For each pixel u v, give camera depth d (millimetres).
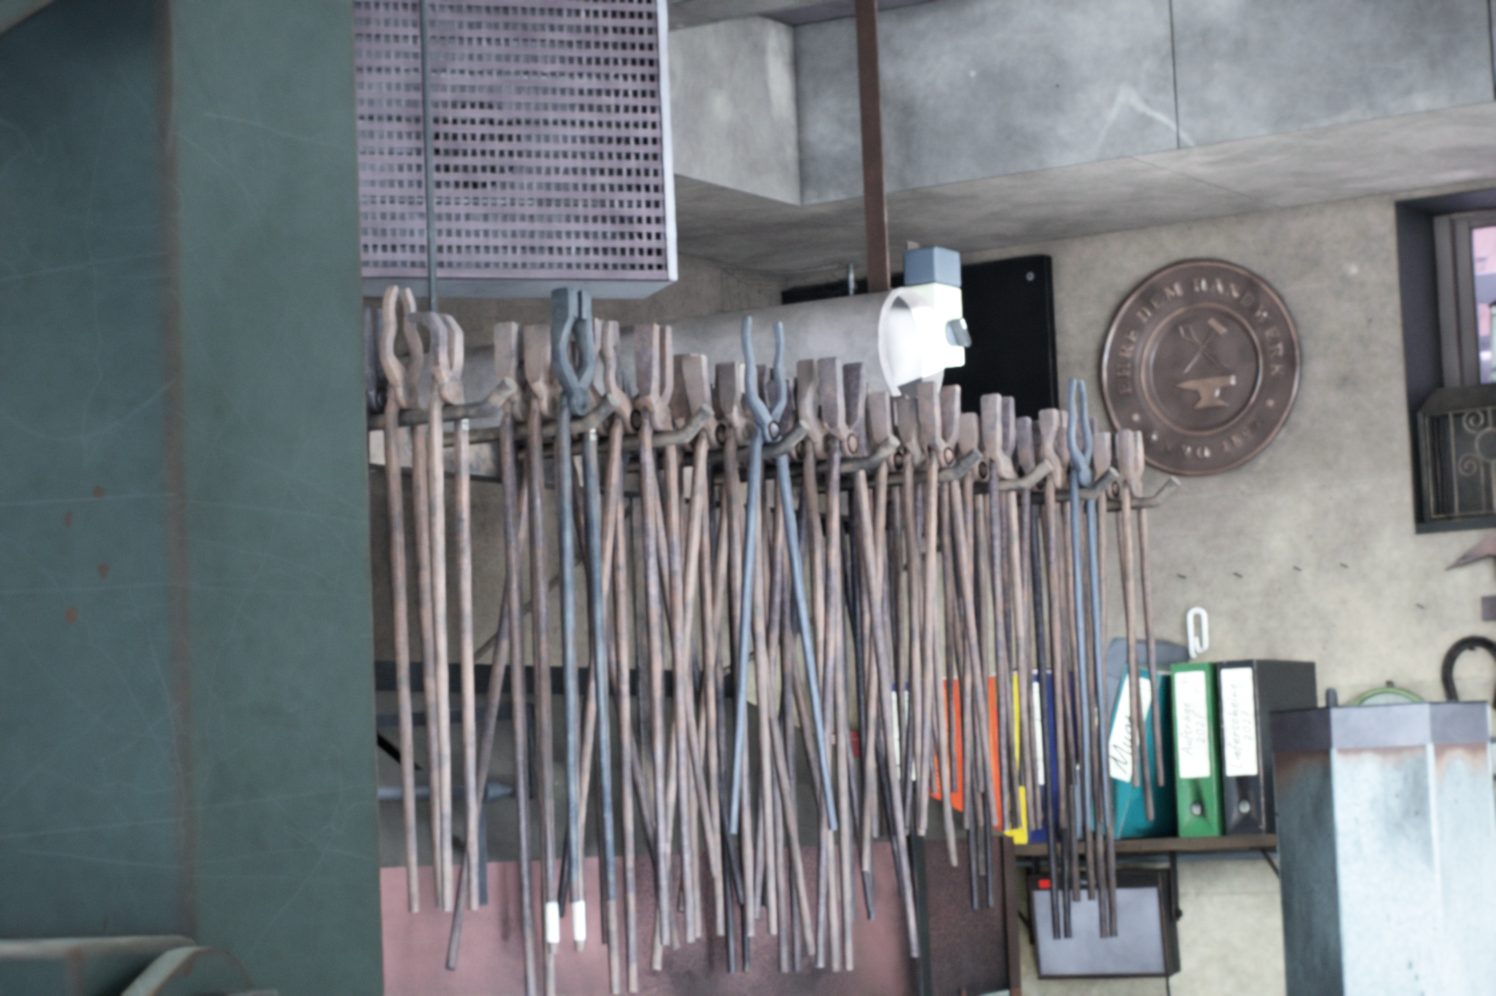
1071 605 4429
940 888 4473
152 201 860
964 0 6133
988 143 6090
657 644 3557
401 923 3499
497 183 3991
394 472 3312
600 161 4031
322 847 887
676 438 3577
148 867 848
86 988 800
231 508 868
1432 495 6363
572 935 3755
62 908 862
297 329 897
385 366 3317
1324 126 5754
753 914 3702
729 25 6129
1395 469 6385
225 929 852
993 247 6843
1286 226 6530
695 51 6023
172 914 843
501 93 4142
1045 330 6756
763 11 4786
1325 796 3686
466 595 3299
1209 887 6532
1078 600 4376
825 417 3918
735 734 3650
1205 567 6577
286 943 871
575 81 4032
